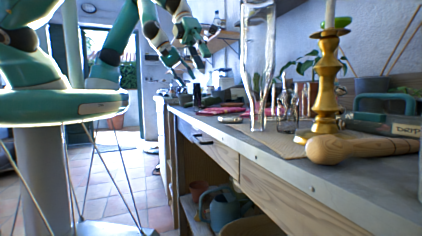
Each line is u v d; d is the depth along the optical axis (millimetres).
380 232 138
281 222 305
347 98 723
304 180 199
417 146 241
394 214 129
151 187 1944
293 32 1005
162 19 3668
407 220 124
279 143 293
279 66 1124
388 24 629
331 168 202
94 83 880
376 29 659
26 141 816
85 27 3420
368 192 154
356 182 171
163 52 673
